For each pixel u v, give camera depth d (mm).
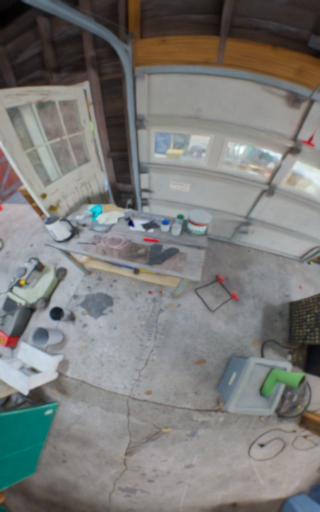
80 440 527
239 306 1525
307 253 1731
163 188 1555
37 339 1078
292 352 1132
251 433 574
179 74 451
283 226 1513
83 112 780
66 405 794
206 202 1583
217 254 1948
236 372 918
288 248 1811
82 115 796
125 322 1419
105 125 1006
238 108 609
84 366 1103
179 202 1692
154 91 609
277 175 988
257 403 613
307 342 969
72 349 1200
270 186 1111
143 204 1816
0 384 519
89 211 1200
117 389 982
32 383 665
